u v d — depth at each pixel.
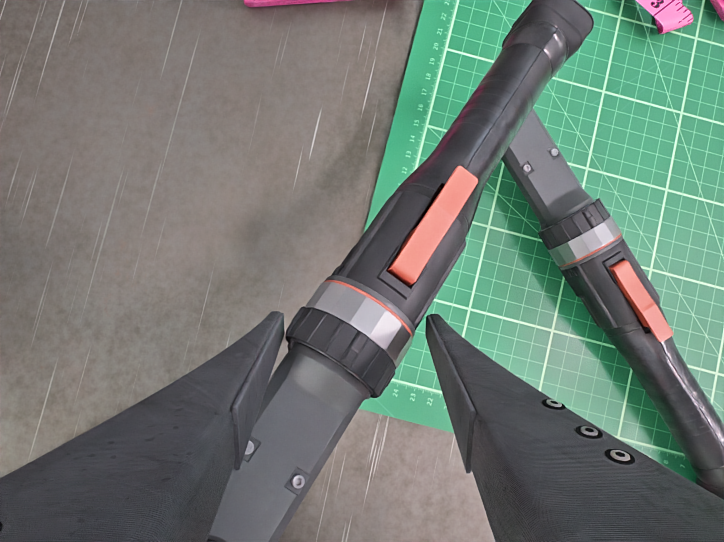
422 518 0.283
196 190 0.295
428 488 0.285
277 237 0.295
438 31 0.309
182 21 0.305
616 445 0.093
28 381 0.281
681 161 0.308
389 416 0.288
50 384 0.281
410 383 0.288
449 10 0.311
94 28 0.302
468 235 0.298
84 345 0.284
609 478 0.082
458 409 0.119
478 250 0.297
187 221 0.293
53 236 0.289
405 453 0.286
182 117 0.299
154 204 0.294
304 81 0.305
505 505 0.084
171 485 0.080
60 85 0.298
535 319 0.295
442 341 0.149
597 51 0.313
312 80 0.305
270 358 0.148
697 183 0.307
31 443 0.278
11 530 0.069
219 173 0.297
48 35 0.300
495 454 0.092
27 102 0.296
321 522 0.281
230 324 0.289
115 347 0.285
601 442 0.093
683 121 0.311
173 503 0.077
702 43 0.316
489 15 0.312
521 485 0.082
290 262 0.294
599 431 0.097
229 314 0.289
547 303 0.296
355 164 0.301
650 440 0.291
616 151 0.307
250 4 0.304
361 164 0.302
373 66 0.308
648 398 0.293
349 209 0.299
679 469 0.290
